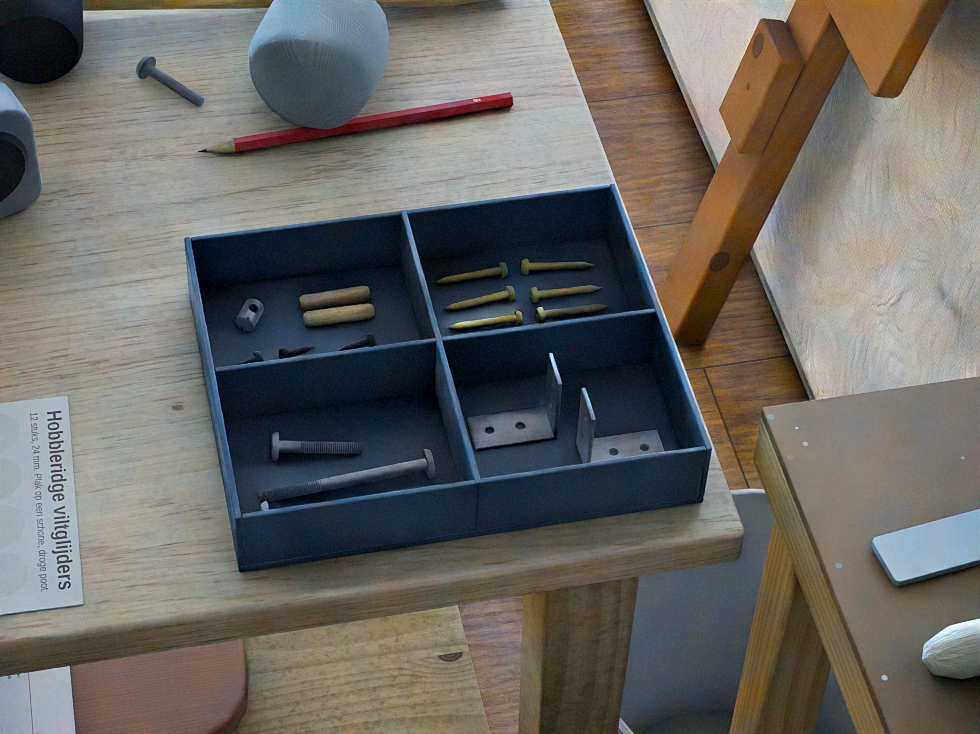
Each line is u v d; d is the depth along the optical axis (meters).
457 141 1.218
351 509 1.002
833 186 1.975
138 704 1.557
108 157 1.199
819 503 1.045
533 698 1.202
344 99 1.184
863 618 1.002
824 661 1.178
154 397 1.087
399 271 1.145
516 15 1.291
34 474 1.051
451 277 1.137
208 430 1.074
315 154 1.207
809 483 1.053
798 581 1.117
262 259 1.124
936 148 1.800
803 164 2.033
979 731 0.964
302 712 1.583
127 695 1.561
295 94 1.183
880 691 0.976
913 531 1.031
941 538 1.028
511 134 1.223
